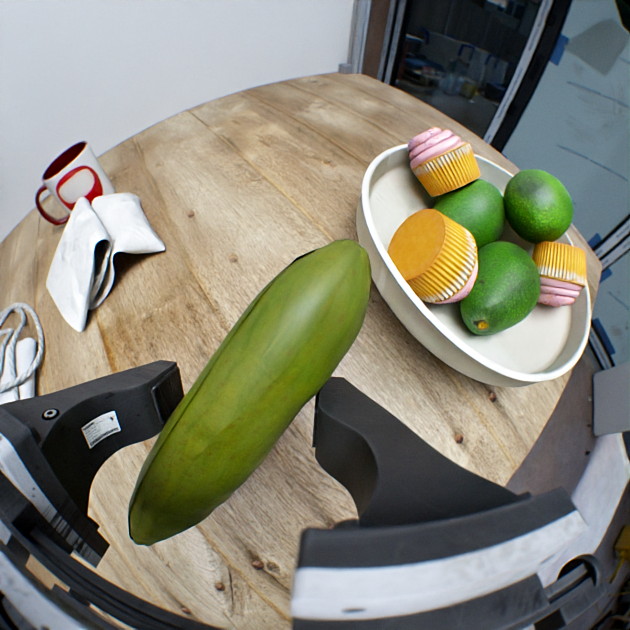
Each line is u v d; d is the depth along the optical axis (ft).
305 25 1.104
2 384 0.465
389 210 0.716
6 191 0.740
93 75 0.681
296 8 0.941
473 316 0.535
